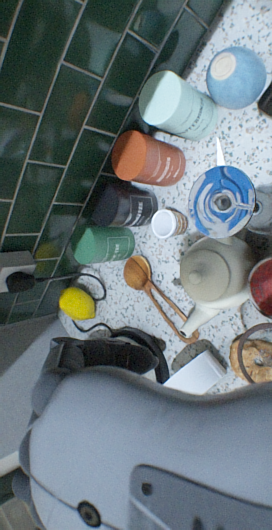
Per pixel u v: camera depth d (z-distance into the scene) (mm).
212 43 448
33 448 87
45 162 468
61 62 364
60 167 493
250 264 393
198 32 440
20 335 787
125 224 528
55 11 309
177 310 547
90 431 75
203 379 439
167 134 532
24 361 738
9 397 654
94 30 353
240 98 401
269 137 411
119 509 67
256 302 363
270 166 416
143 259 585
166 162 468
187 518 58
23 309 747
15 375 699
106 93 437
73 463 75
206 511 56
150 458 66
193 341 535
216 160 473
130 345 158
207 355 468
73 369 105
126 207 497
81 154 498
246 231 429
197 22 424
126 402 76
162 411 72
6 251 562
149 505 62
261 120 415
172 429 68
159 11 378
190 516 57
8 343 752
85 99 424
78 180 537
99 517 70
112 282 680
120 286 663
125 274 626
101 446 72
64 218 590
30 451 89
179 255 544
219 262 388
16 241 558
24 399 667
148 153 433
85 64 383
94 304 720
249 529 51
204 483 58
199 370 447
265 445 56
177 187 531
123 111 480
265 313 350
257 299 369
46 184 500
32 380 712
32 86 365
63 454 78
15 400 655
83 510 72
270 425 58
